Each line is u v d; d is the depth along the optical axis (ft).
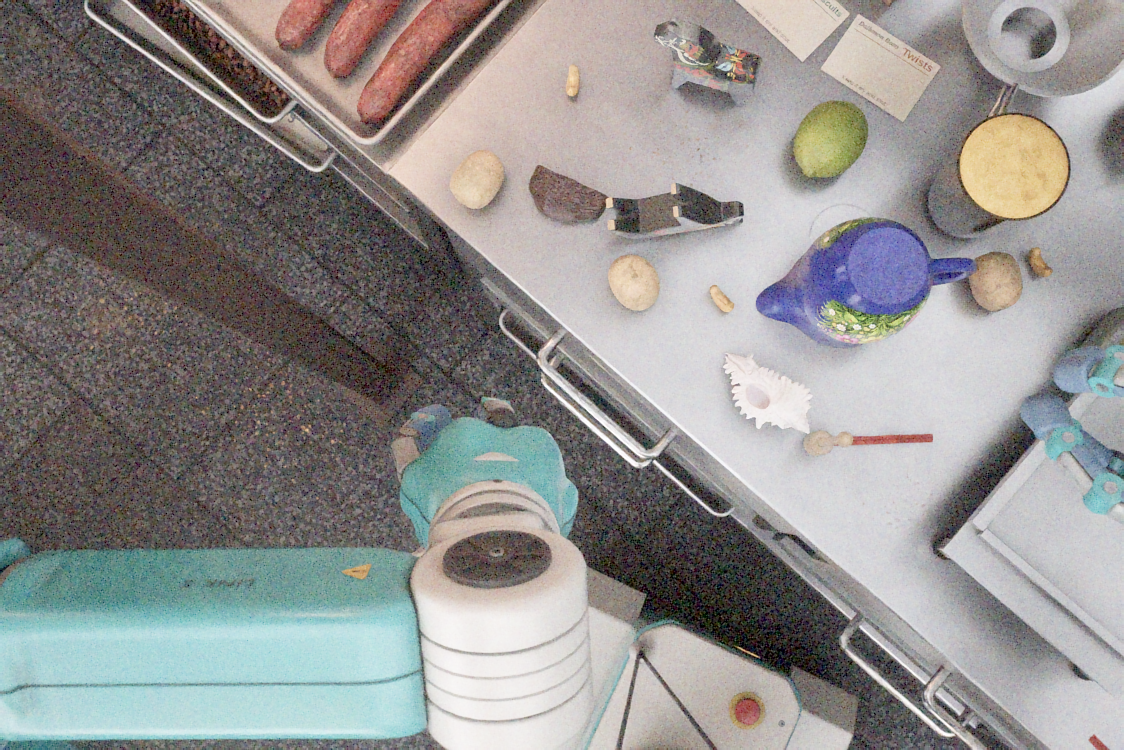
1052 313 3.327
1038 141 2.965
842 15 3.414
